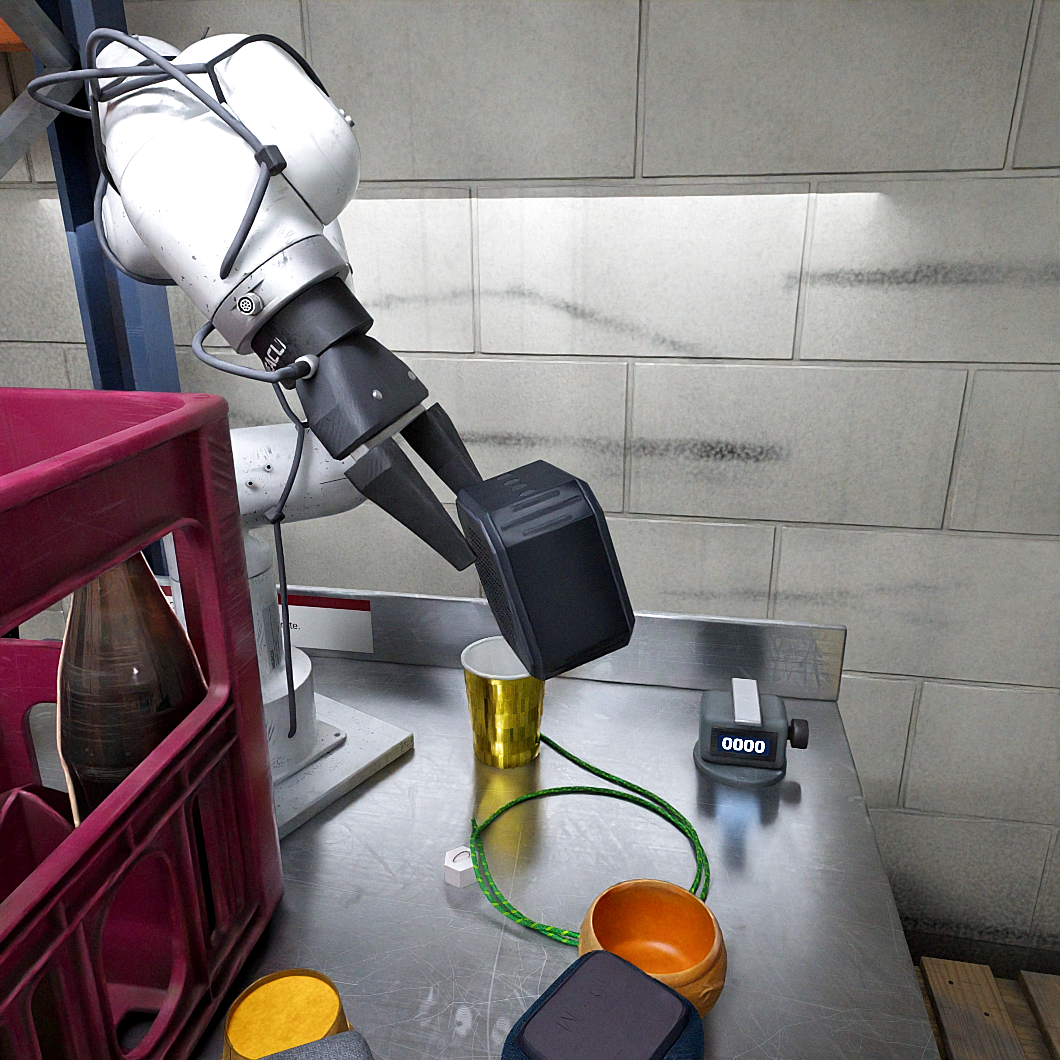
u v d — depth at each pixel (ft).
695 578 4.393
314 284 1.498
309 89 1.459
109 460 1.292
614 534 4.394
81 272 3.802
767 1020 1.730
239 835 1.840
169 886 1.580
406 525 1.503
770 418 4.064
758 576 4.329
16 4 3.217
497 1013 1.746
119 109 1.686
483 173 3.939
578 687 2.935
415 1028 1.716
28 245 4.460
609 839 2.223
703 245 3.869
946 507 4.065
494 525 1.452
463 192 3.982
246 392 4.507
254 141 1.400
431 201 4.021
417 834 2.245
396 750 2.543
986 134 3.542
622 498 4.327
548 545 1.444
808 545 4.230
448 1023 1.726
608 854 2.171
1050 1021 4.238
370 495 1.462
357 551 4.696
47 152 4.281
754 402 4.053
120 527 1.385
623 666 2.936
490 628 2.981
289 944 1.914
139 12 3.987
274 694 2.333
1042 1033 4.242
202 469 1.570
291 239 1.466
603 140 3.804
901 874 4.737
